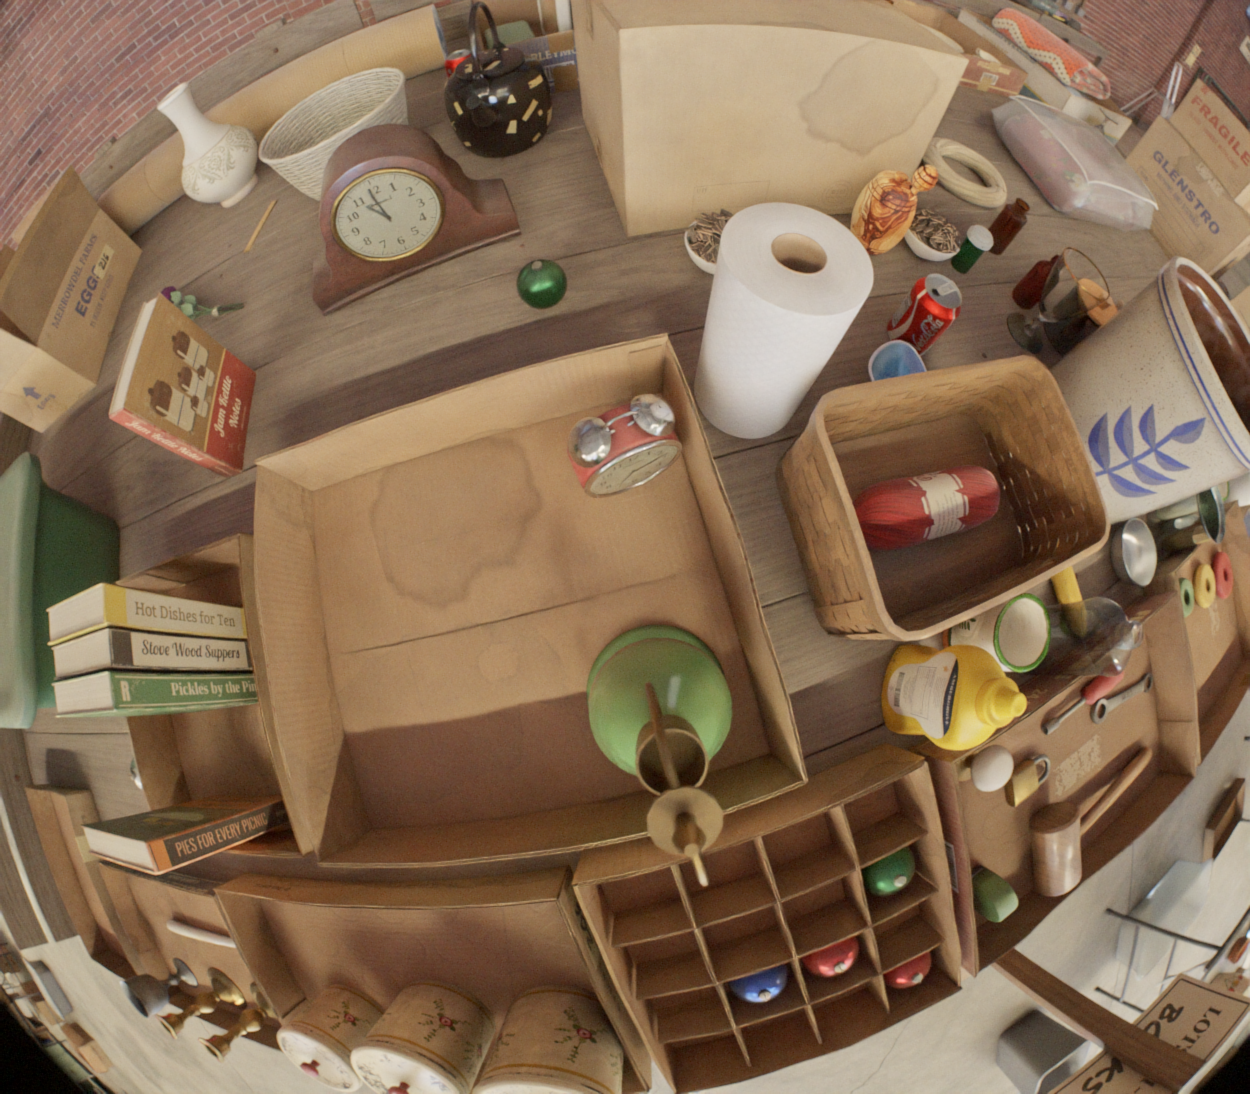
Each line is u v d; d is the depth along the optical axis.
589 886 0.360
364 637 0.467
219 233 0.689
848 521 0.359
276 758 0.357
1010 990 0.797
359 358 0.576
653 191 0.551
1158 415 0.322
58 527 0.361
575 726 0.445
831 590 0.426
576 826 0.364
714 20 0.337
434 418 0.461
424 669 0.459
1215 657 0.423
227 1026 0.229
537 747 0.438
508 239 0.628
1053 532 0.439
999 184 0.653
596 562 0.491
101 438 0.558
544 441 0.529
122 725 0.417
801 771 0.338
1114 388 0.379
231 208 0.712
